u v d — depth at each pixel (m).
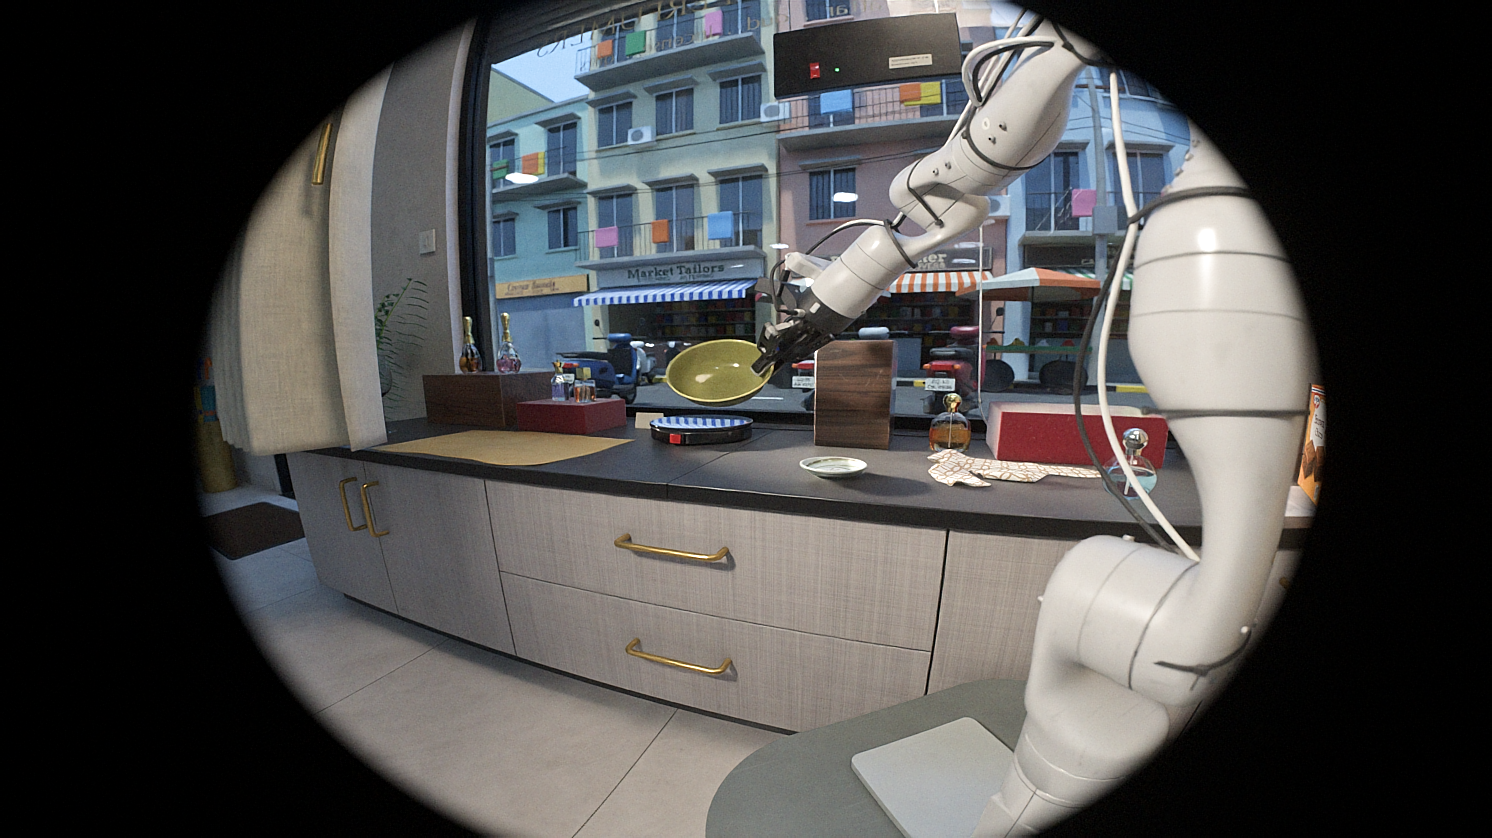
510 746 0.731
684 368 0.698
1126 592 0.227
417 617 0.982
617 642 0.787
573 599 0.799
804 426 1.195
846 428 0.916
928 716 0.499
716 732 0.791
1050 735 0.252
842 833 0.351
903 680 0.629
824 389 0.915
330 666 0.885
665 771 0.698
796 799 0.392
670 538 0.707
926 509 0.562
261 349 0.711
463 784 0.629
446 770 0.654
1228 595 0.184
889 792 0.387
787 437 1.039
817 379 0.916
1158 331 0.208
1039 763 0.258
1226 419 0.185
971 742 0.444
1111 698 0.258
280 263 0.711
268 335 0.717
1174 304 0.199
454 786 0.620
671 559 0.714
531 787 0.644
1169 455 0.818
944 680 0.610
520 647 0.877
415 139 1.425
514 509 0.803
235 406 0.790
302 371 0.770
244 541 1.491
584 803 0.623
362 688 0.832
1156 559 0.236
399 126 1.443
